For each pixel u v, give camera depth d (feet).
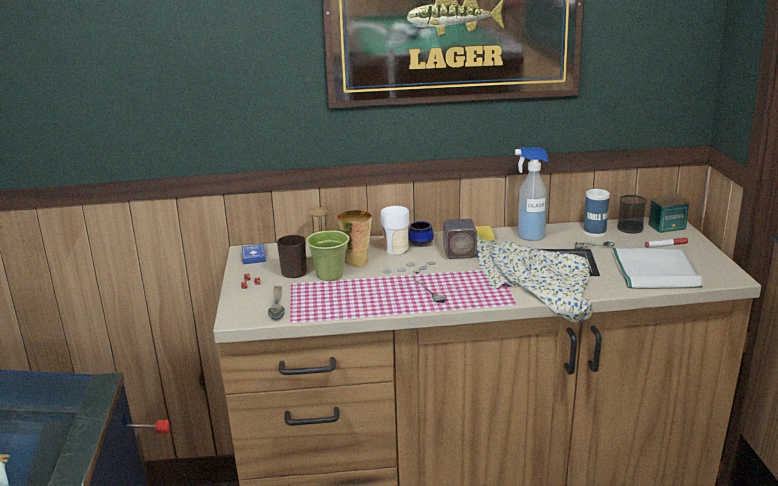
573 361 6.675
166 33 6.941
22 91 6.993
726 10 7.374
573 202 8.058
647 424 7.306
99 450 5.019
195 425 8.672
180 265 7.872
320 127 7.454
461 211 7.964
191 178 7.492
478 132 7.643
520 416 7.091
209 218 7.703
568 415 7.125
